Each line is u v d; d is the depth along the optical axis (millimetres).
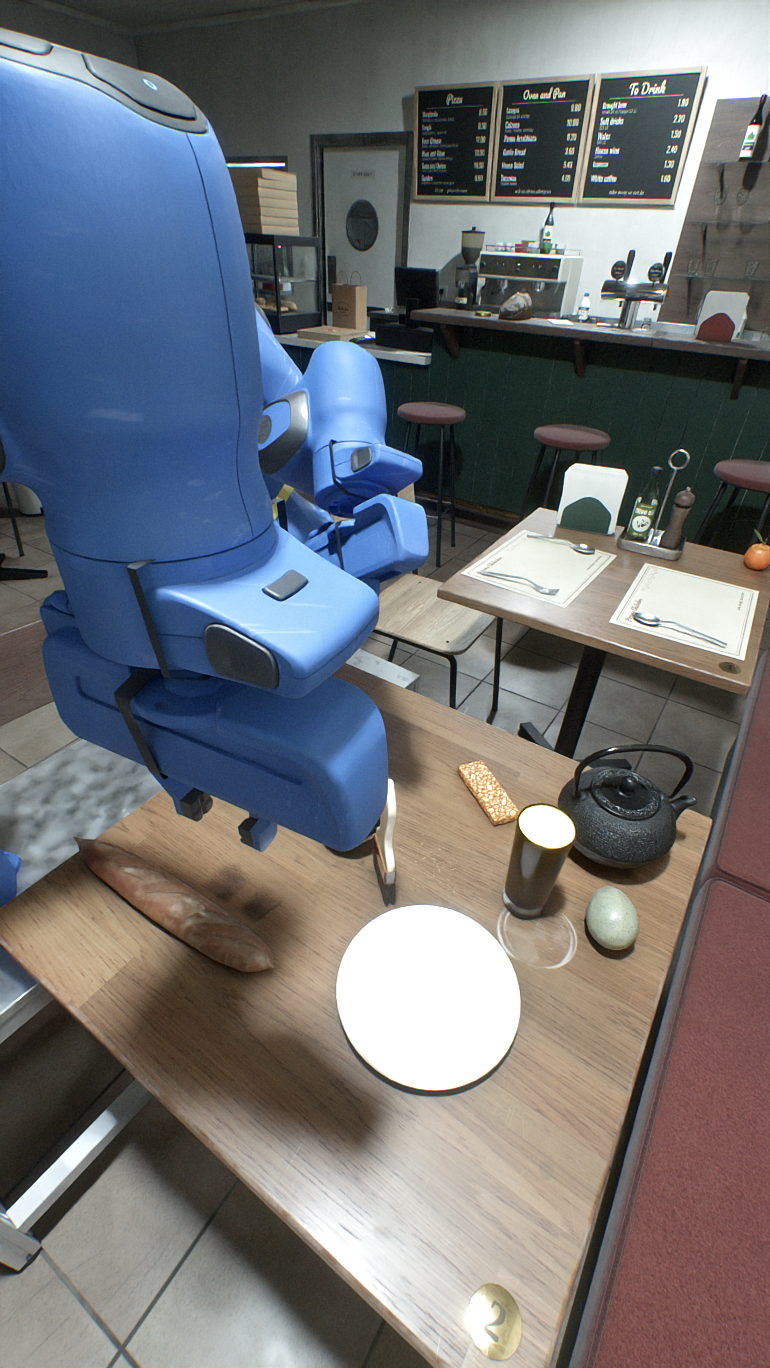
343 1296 992
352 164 5296
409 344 3448
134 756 328
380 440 650
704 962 1005
